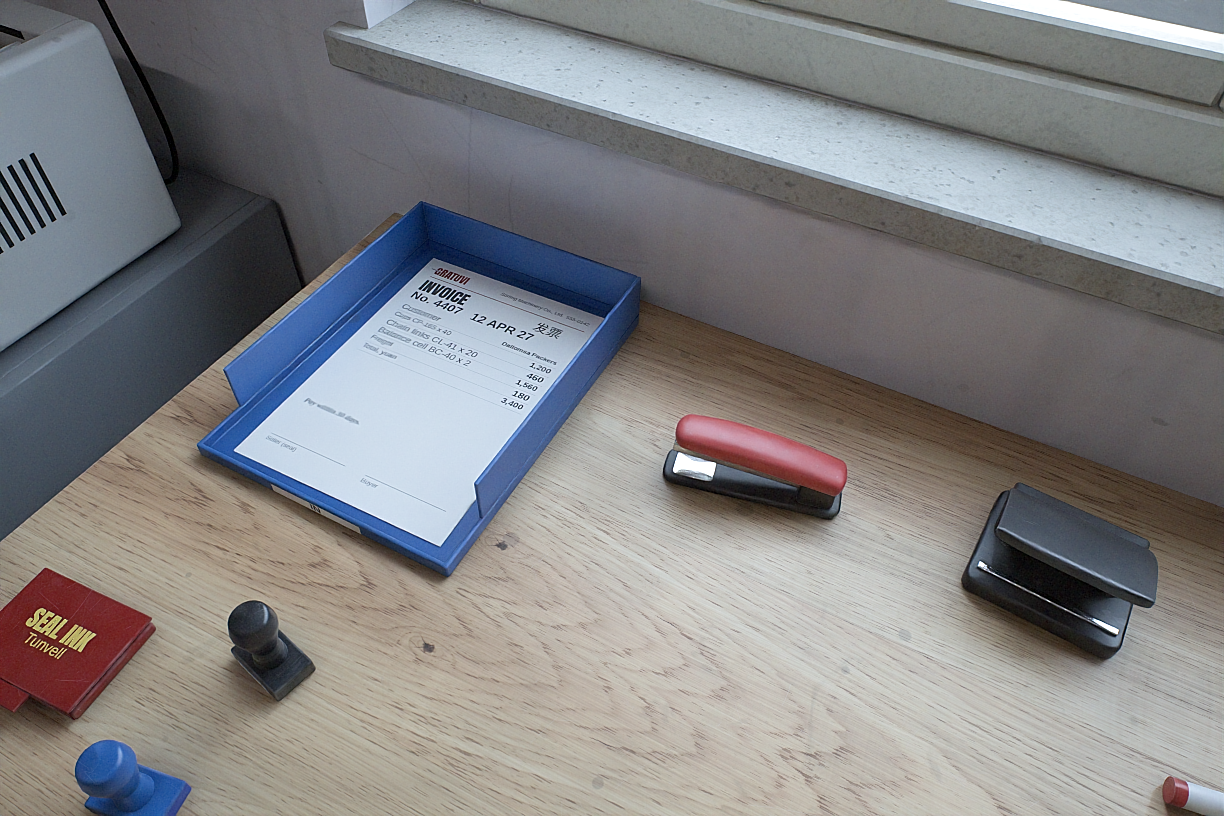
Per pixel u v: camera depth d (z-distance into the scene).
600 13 0.824
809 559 0.683
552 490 0.722
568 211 0.875
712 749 0.581
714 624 0.643
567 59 0.807
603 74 0.789
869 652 0.631
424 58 0.803
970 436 0.774
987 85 0.704
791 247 0.777
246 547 0.678
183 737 0.577
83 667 0.590
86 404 0.936
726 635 0.637
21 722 0.581
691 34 0.795
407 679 0.608
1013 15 0.675
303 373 0.800
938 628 0.645
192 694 0.597
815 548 0.690
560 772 0.568
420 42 0.823
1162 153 0.677
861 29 0.734
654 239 0.846
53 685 0.581
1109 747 0.588
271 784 0.559
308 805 0.550
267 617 0.564
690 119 0.740
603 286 0.846
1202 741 0.593
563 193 0.862
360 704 0.595
